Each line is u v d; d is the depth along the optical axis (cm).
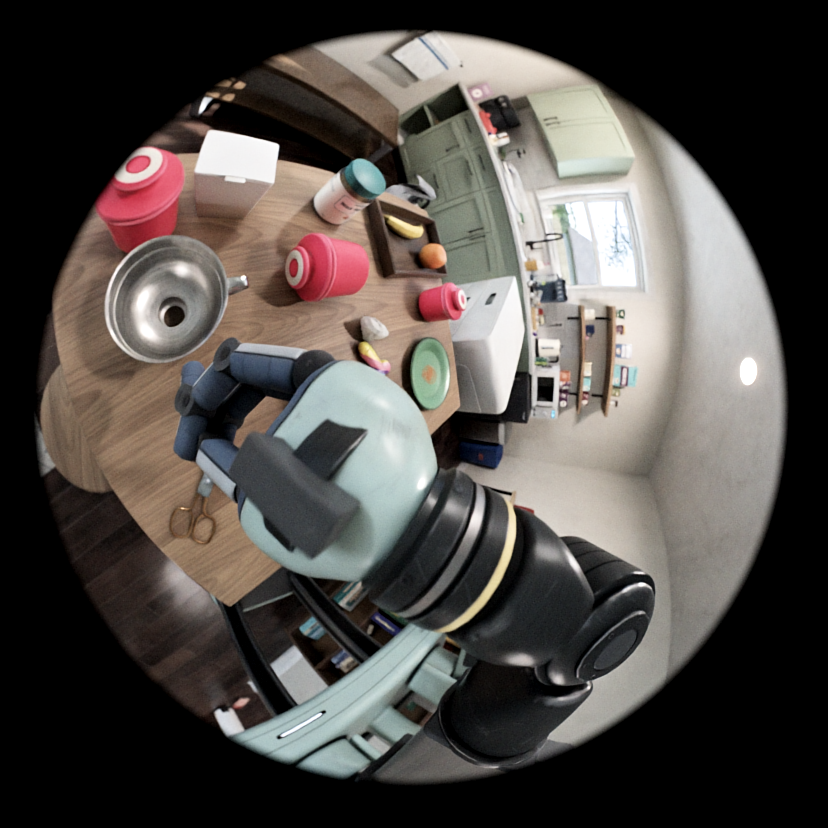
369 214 36.0
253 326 24.1
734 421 37.8
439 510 5.4
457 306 49.4
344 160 90.8
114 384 10.0
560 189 105.7
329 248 21.7
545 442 226.5
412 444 6.7
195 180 7.7
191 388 7.4
